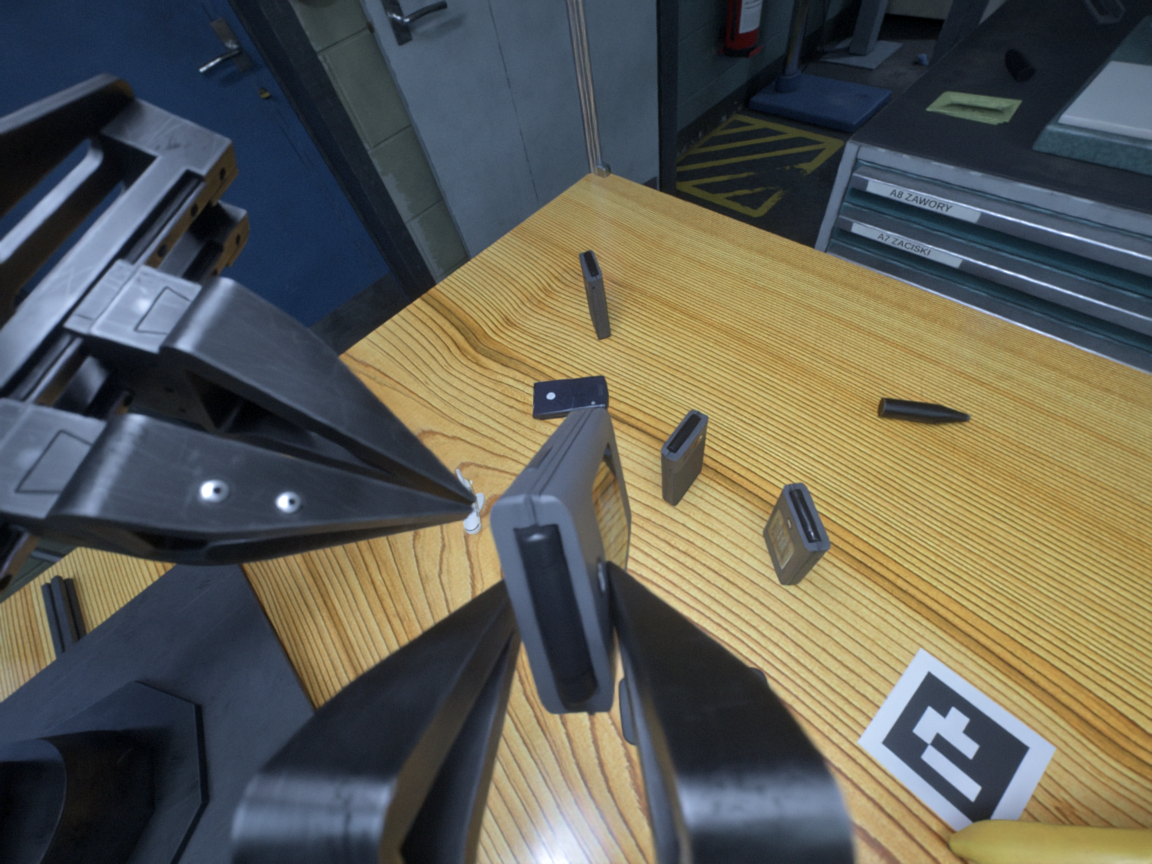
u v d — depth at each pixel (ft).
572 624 0.346
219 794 1.339
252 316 0.339
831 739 1.239
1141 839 0.876
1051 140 2.063
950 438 1.613
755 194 7.250
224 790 1.342
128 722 1.462
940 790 1.151
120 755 1.314
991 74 2.509
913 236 2.447
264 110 4.564
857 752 1.216
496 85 4.593
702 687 0.244
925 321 1.883
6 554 0.322
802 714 1.278
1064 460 1.511
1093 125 1.968
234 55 4.073
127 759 1.324
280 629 1.661
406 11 3.850
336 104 4.360
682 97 7.422
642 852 1.185
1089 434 1.540
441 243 5.905
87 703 1.548
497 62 4.469
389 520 0.378
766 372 1.884
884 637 1.339
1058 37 2.585
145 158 0.383
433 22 3.997
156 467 0.282
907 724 1.228
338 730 0.227
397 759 0.209
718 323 2.063
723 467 1.699
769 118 8.303
